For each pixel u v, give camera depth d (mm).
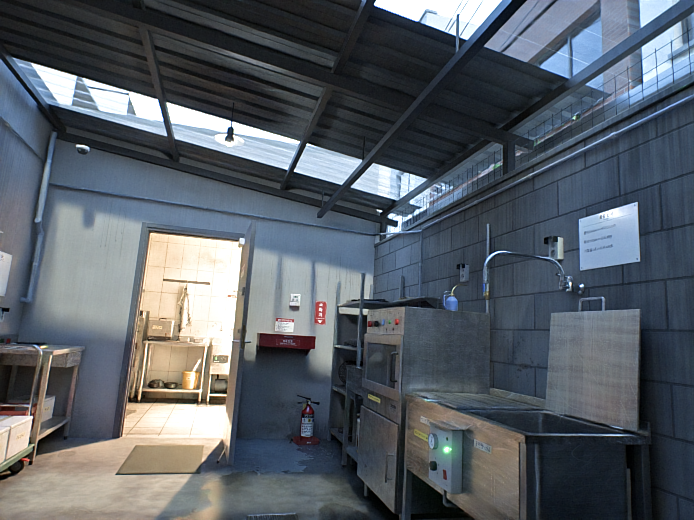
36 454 3787
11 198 3974
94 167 4799
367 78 2990
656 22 2055
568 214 2410
